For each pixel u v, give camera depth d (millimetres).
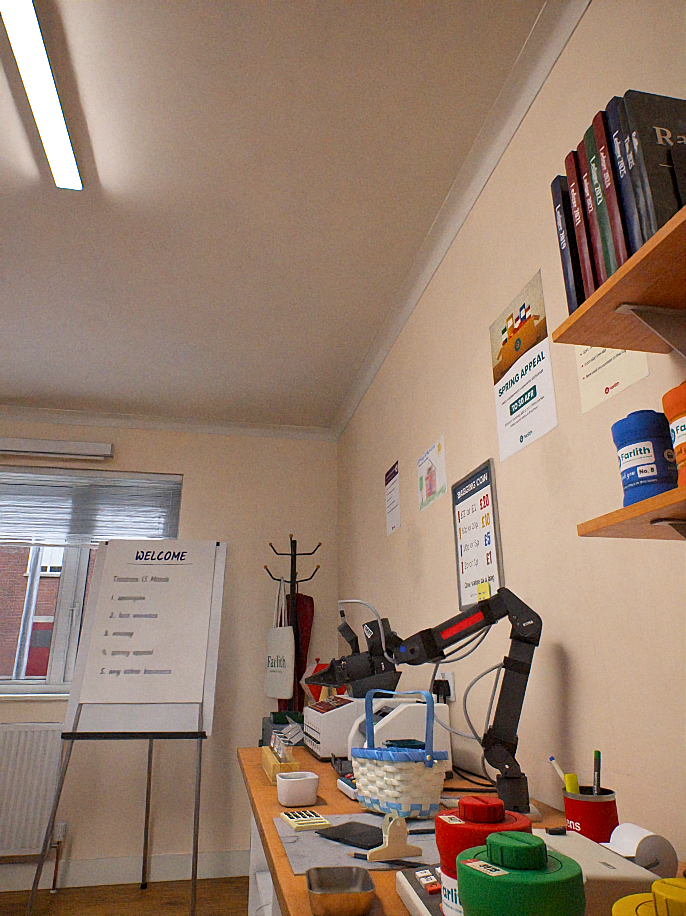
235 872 3191
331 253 2309
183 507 3756
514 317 1639
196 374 3280
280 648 3237
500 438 1679
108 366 3190
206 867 3174
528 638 1276
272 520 3837
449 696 1901
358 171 1923
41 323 2784
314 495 3942
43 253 2308
